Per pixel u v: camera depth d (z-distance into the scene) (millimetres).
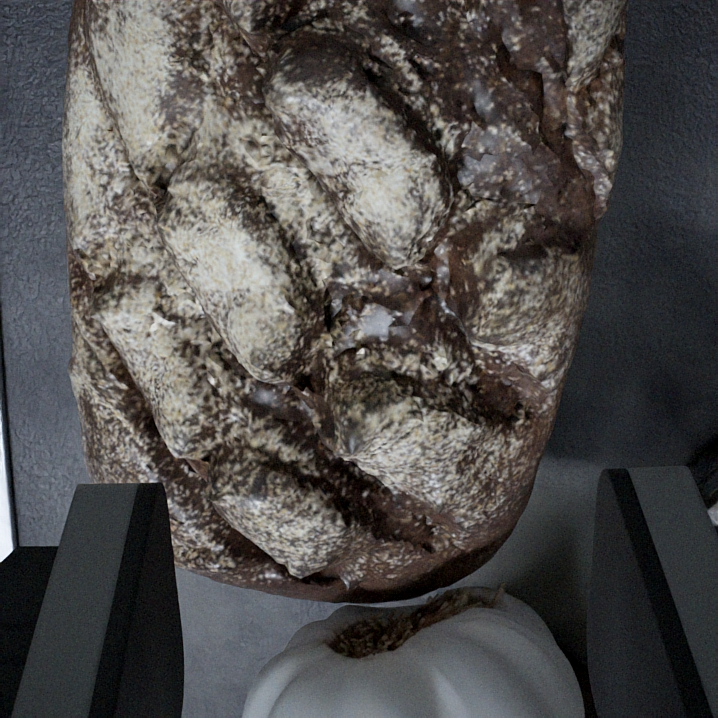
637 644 99
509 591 335
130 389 232
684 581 96
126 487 110
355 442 205
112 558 101
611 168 202
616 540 107
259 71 193
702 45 281
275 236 202
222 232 201
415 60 191
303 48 188
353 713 219
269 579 240
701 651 89
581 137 200
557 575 331
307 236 204
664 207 295
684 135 289
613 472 110
